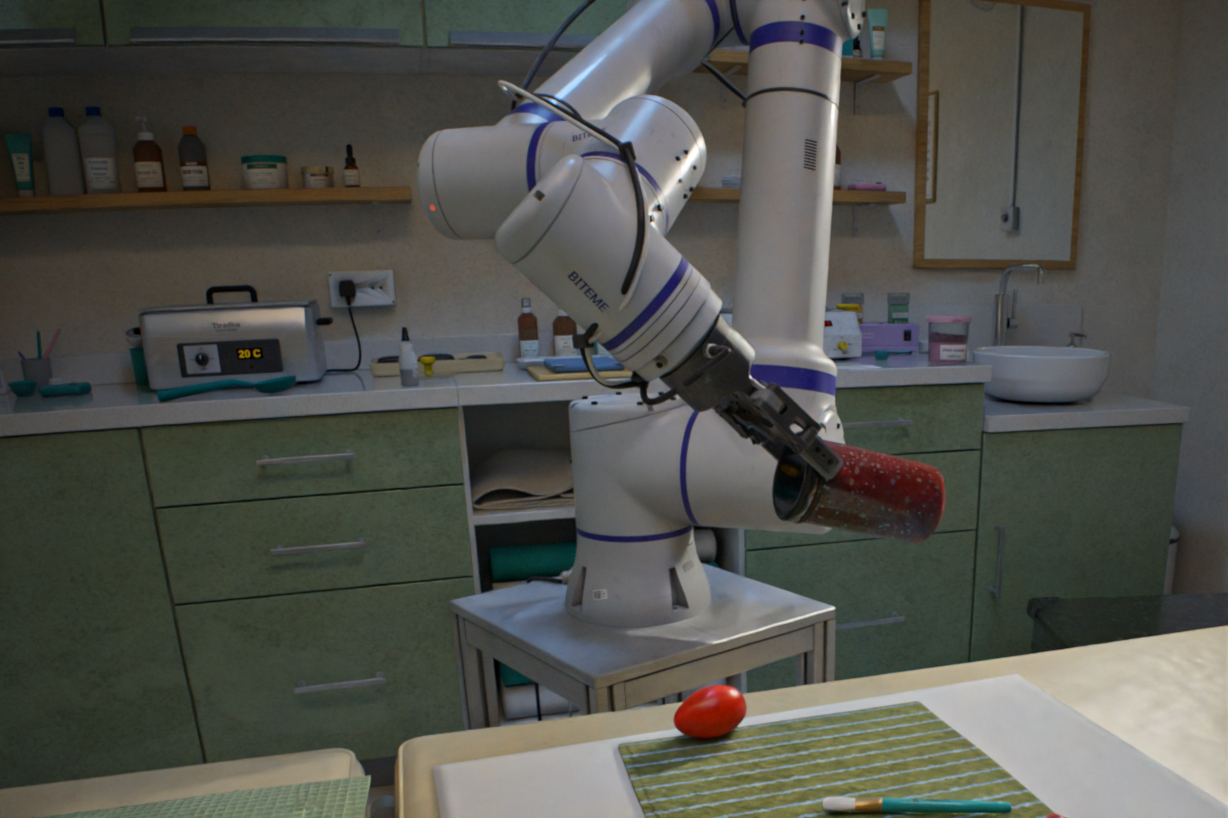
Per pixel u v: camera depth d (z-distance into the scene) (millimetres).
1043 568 2650
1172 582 3119
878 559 2489
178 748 2097
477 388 2063
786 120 1230
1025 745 971
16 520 1868
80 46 1830
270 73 2203
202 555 2001
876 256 2785
